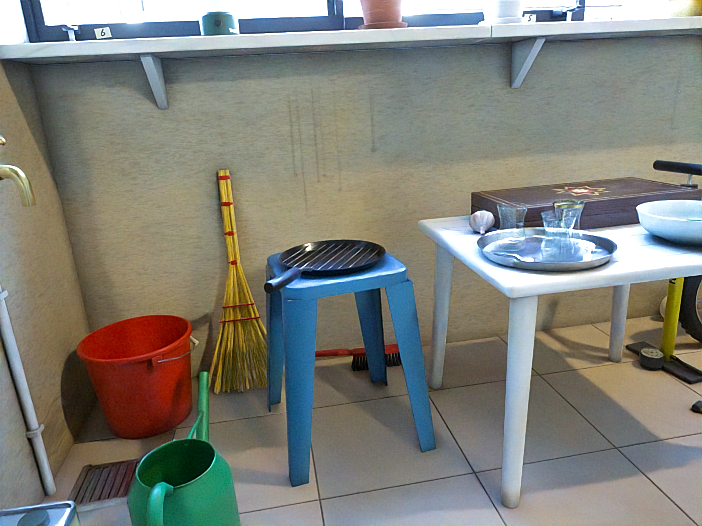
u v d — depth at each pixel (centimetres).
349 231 152.6
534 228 110.2
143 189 139.4
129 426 127.0
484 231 114.3
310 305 103.2
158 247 144.4
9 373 102.2
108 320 147.8
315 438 125.0
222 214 140.8
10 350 101.1
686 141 163.3
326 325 159.8
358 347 163.8
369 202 151.2
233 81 135.7
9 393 101.4
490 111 149.8
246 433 128.5
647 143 161.2
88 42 113.0
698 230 92.8
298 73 137.9
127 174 137.7
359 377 151.4
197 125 137.2
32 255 117.3
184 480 96.7
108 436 130.7
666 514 96.9
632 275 87.8
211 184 142.1
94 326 147.6
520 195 122.7
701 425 121.2
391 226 154.4
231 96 136.7
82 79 129.6
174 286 148.3
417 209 154.3
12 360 101.7
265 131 140.6
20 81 120.6
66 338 131.0
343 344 162.6
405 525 98.0
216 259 148.2
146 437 128.7
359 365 156.1
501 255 99.1
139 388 123.2
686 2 138.6
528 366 93.1
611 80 153.4
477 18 149.8
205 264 148.0
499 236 108.9
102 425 135.5
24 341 109.5
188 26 134.2
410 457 116.4
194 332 153.2
